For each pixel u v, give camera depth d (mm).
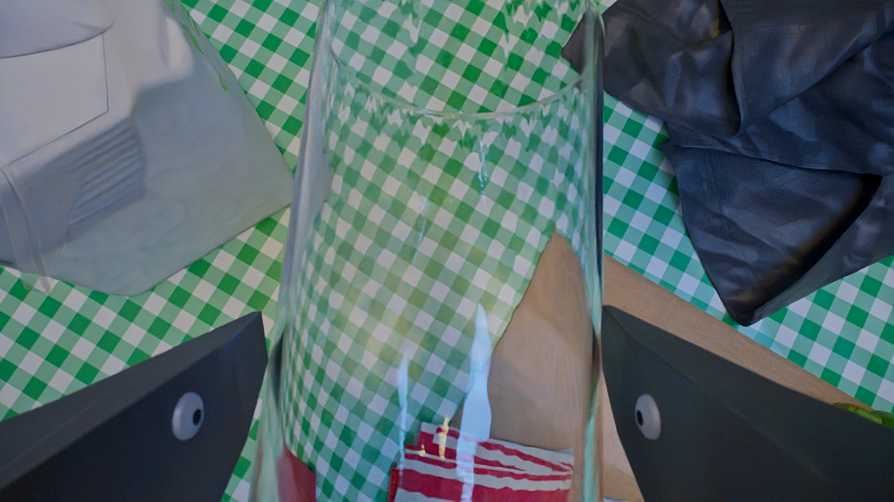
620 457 339
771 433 63
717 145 362
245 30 393
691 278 363
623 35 381
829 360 354
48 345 354
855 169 359
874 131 349
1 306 359
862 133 354
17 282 361
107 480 69
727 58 361
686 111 369
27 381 350
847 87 350
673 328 353
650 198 372
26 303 359
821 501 55
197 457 87
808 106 370
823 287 362
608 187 374
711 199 366
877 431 63
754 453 64
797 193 370
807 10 352
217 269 363
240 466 342
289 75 388
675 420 81
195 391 86
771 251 361
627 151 378
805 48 348
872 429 63
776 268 361
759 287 359
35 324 357
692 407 76
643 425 87
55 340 355
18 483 58
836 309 360
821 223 363
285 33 393
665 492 85
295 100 384
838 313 359
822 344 356
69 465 64
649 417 86
